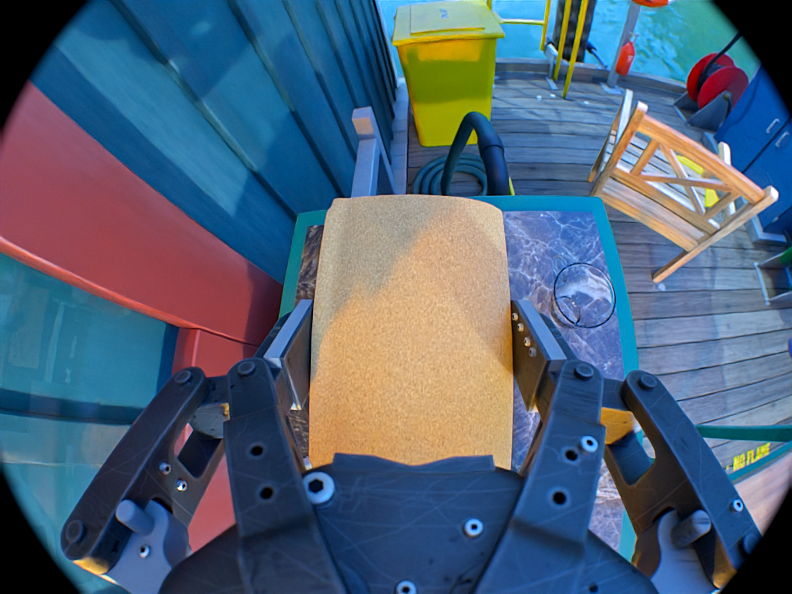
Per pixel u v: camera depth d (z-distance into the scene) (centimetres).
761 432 28.4
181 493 5.1
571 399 5.9
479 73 121.1
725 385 95.9
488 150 59.8
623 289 29.6
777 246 104.6
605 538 20.9
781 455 16.2
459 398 8.9
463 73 122.3
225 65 37.4
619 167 87.6
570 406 5.7
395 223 10.5
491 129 62.6
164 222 24.8
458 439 8.6
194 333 29.9
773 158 79.5
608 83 170.6
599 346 28.1
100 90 17.7
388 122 170.6
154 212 23.3
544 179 154.7
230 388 6.4
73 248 14.8
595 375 6.4
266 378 6.8
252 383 6.6
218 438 7.1
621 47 135.2
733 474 20.1
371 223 10.7
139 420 5.2
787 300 92.7
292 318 9.5
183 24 25.7
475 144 171.7
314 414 9.1
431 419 8.7
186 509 5.1
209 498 27.1
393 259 10.2
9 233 9.0
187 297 28.4
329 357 9.6
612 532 20.9
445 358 9.2
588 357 28.0
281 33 51.8
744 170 115.3
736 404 90.5
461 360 9.3
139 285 22.0
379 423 8.8
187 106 31.8
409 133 184.9
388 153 168.0
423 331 9.5
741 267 110.6
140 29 18.8
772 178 84.8
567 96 175.7
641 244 131.1
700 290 115.6
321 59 75.2
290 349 8.1
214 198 40.7
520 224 34.5
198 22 28.3
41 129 9.8
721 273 113.7
